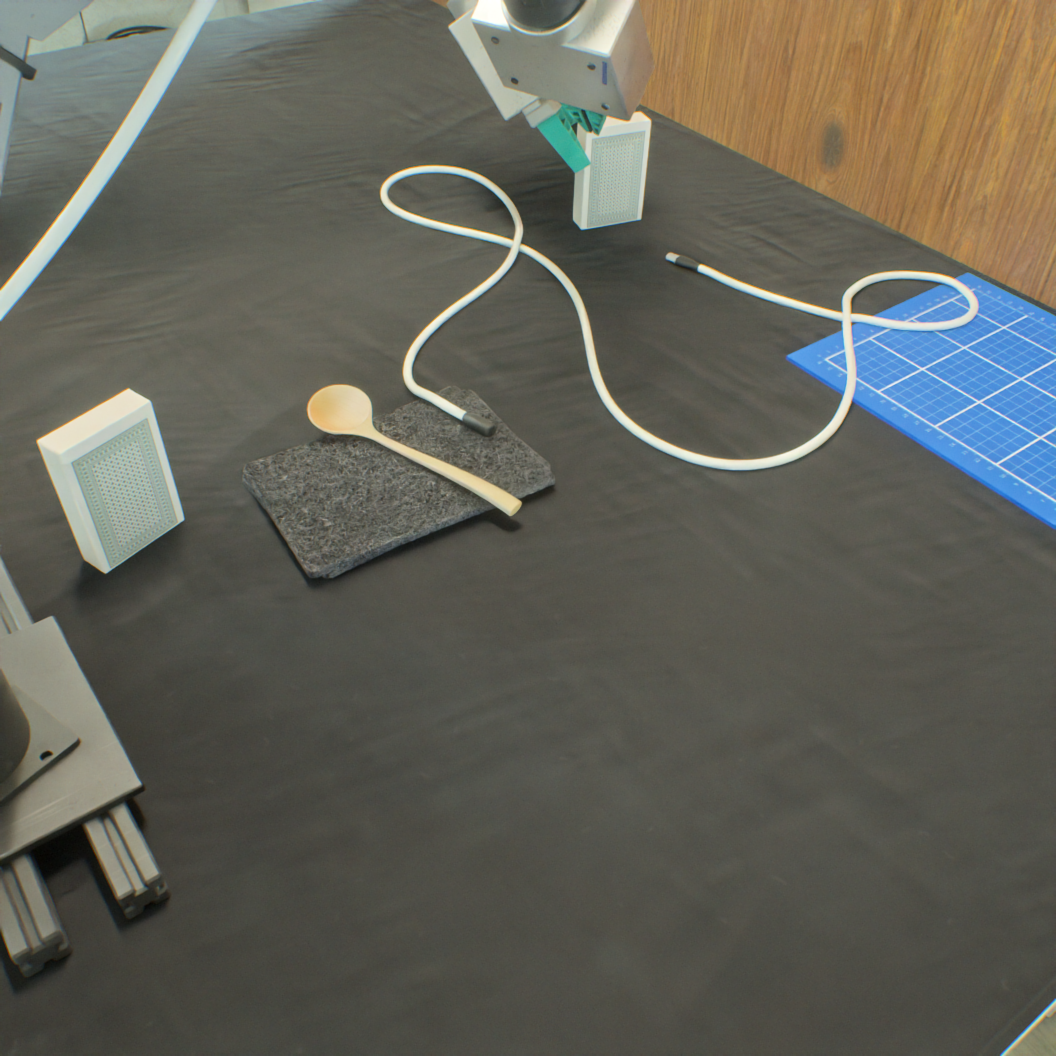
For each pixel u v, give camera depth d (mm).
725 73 1022
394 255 884
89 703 505
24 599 589
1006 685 557
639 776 511
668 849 482
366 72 1193
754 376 763
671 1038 421
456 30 805
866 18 873
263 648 566
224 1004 428
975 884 472
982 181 846
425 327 803
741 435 711
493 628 580
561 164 1022
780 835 489
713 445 703
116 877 446
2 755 461
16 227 909
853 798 504
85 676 517
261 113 1101
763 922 457
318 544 610
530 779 509
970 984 439
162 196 957
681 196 976
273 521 640
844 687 554
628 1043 419
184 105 1113
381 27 1307
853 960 446
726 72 1020
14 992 430
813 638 578
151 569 608
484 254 888
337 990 433
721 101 1041
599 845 483
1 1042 415
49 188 965
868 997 434
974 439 708
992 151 829
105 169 452
